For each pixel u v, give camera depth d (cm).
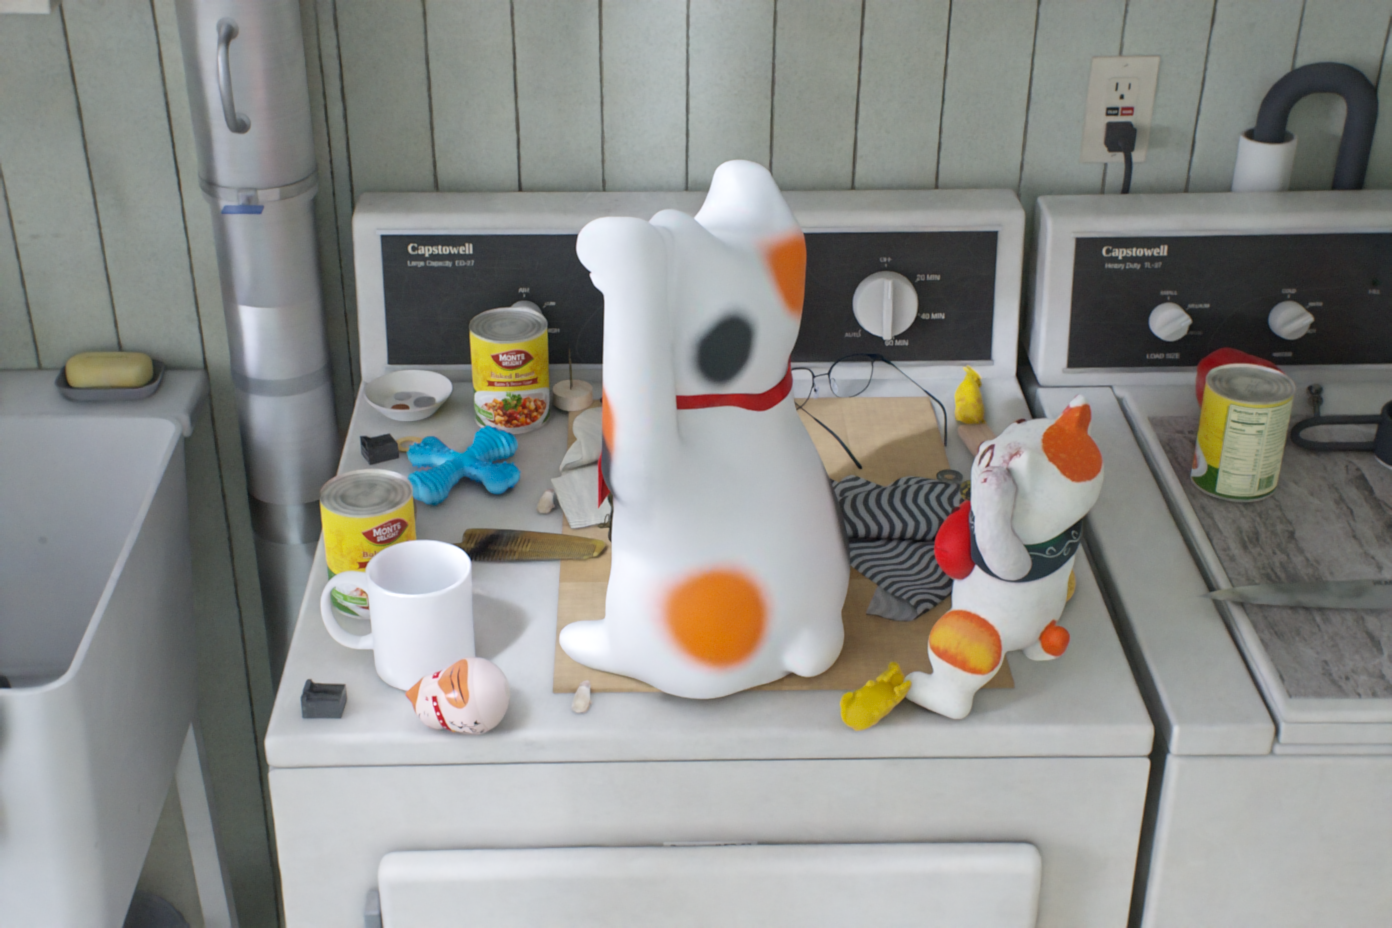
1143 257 193.1
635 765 148.2
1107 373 197.0
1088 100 199.4
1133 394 192.7
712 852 150.3
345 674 152.8
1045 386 207.9
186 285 207.2
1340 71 195.0
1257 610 158.9
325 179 201.6
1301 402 191.3
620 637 148.1
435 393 192.5
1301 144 203.1
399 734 146.2
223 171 185.0
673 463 138.0
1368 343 196.6
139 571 183.0
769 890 150.4
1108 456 184.4
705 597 143.6
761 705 149.5
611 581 149.1
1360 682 150.4
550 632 158.0
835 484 174.9
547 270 193.5
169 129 198.6
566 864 149.3
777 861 149.7
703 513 141.0
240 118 181.2
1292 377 197.7
